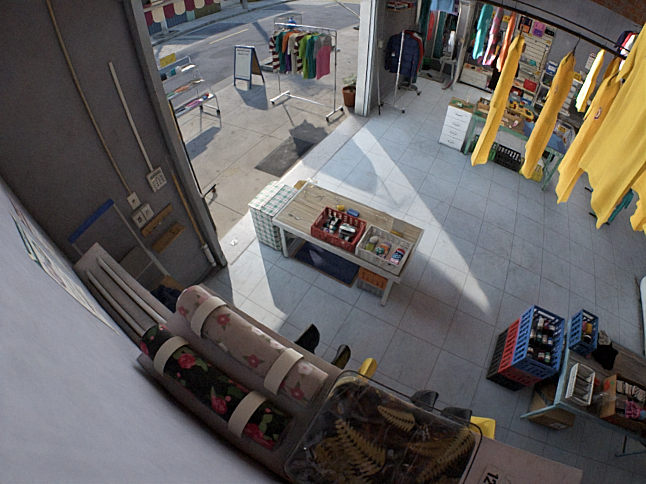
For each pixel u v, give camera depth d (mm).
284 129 4624
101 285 1166
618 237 3235
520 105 4536
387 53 4388
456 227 3342
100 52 1149
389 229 2595
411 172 3950
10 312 207
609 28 3390
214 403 563
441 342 2504
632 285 2703
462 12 5187
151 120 1689
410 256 2415
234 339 652
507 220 3418
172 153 1936
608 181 593
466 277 2920
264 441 523
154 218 2057
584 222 3417
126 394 352
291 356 630
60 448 117
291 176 3883
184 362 611
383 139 4443
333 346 2518
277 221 2656
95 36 1071
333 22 10038
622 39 2166
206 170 4017
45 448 104
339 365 1147
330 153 4192
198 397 579
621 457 1496
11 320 197
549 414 1770
